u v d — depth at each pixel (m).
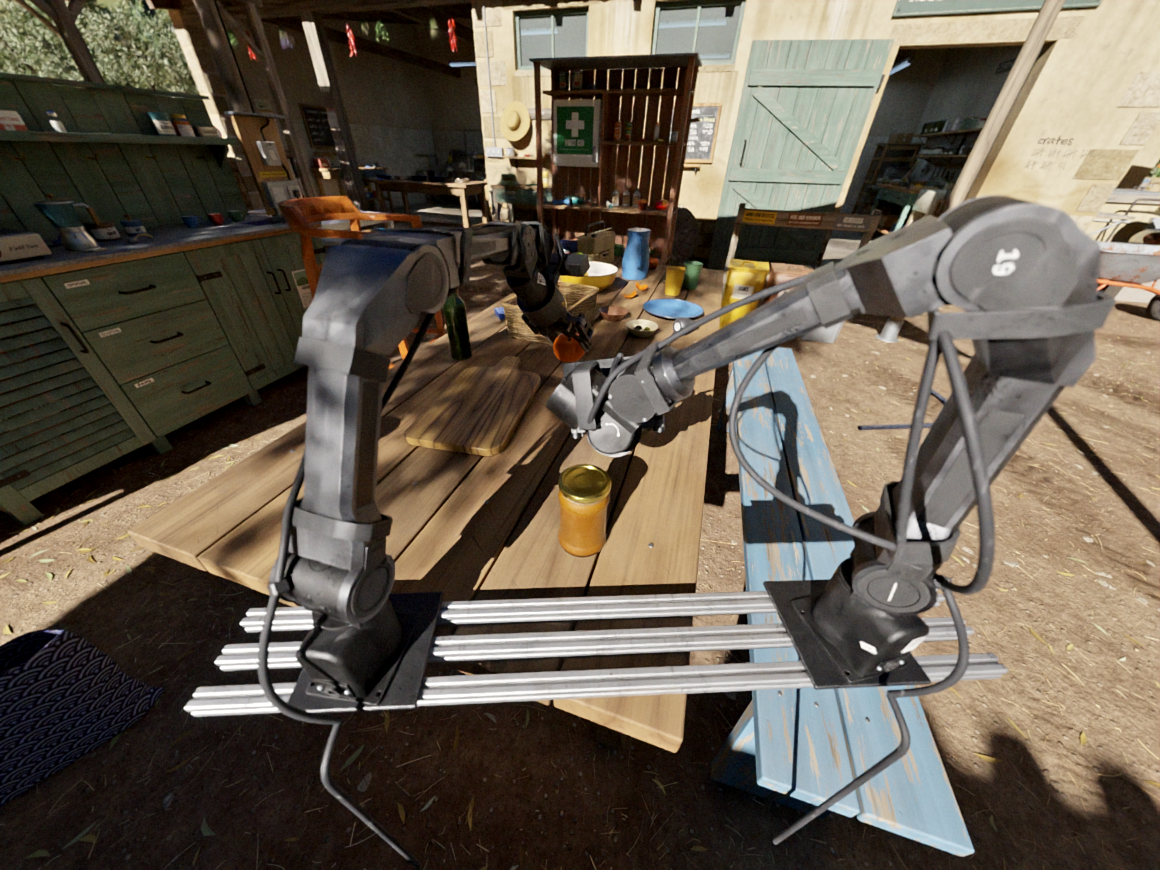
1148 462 2.039
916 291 0.257
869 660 0.407
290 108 7.216
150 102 2.008
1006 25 3.496
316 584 0.342
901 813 0.587
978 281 0.240
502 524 0.623
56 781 0.943
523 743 1.021
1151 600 1.393
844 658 0.437
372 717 1.060
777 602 0.495
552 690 0.414
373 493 0.363
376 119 8.959
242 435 2.072
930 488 0.325
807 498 1.124
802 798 0.615
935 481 0.321
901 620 0.388
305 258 1.843
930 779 0.619
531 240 0.595
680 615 0.502
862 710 0.695
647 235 1.737
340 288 0.325
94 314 1.601
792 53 3.828
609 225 3.591
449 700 0.416
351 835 0.878
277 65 6.883
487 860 0.852
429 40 9.577
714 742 1.031
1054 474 1.948
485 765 0.983
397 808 0.915
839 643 0.442
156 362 1.816
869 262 0.266
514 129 4.966
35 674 0.848
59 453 1.590
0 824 0.881
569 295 1.381
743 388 0.369
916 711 0.695
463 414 0.845
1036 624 1.313
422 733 1.034
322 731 1.033
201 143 2.118
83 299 1.565
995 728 1.069
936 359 0.261
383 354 0.344
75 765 0.967
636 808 0.924
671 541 0.603
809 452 1.299
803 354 3.069
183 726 1.035
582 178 3.454
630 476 0.722
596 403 0.437
